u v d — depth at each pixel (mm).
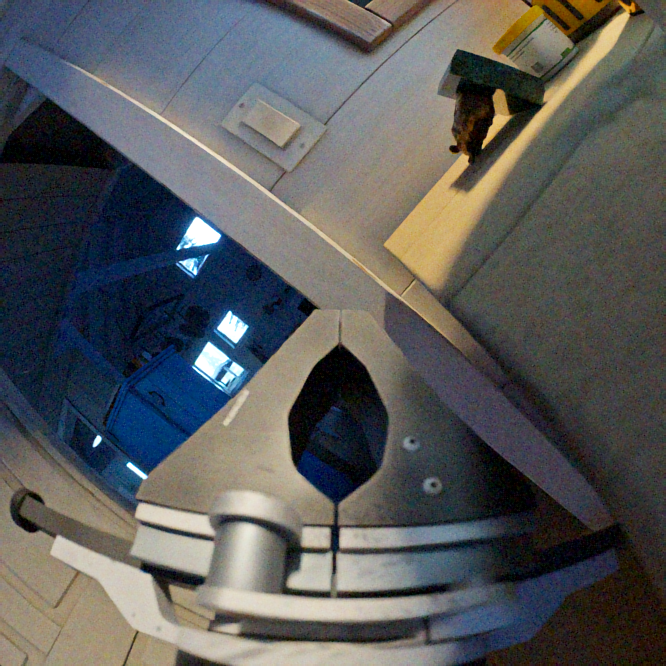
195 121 333
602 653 305
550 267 58
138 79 311
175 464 63
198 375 1889
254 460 66
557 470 444
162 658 369
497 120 259
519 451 433
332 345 101
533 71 176
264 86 317
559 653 415
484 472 62
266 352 6566
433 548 52
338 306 382
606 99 68
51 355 1494
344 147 340
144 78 311
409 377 88
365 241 373
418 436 72
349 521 55
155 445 1519
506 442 429
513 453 435
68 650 230
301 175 353
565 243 58
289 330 6384
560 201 69
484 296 78
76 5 234
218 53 300
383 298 375
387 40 287
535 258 66
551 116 116
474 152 208
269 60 304
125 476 5076
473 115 172
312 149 342
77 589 382
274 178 355
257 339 6490
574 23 141
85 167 964
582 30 141
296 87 316
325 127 327
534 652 481
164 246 5996
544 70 166
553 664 396
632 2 51
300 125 326
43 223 928
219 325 6557
